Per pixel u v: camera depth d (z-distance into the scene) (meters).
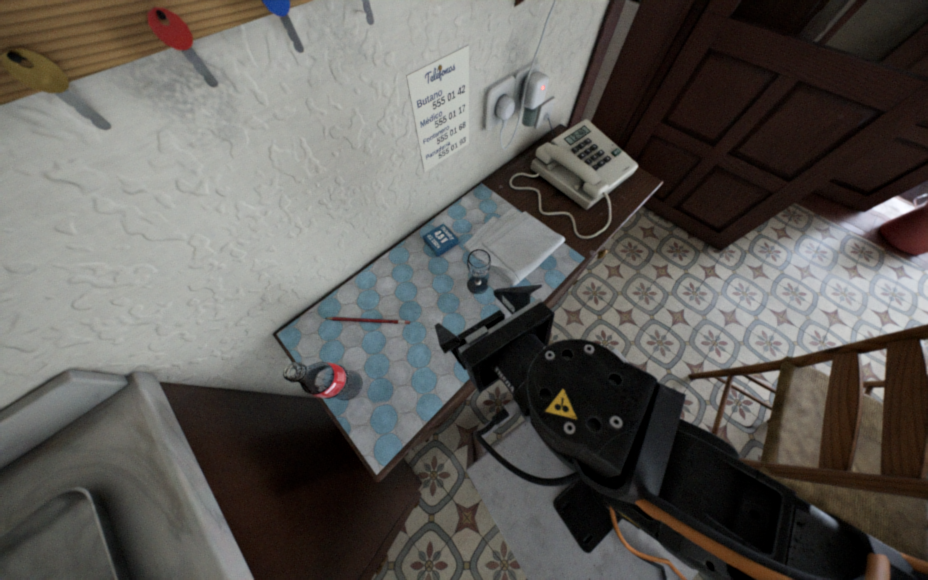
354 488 0.648
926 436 0.516
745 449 1.147
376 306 0.553
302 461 0.562
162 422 0.357
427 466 1.110
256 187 0.343
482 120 0.566
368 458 0.438
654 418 0.147
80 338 0.314
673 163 1.446
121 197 0.264
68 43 0.188
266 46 0.268
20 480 0.324
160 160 0.267
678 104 1.270
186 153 0.277
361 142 0.405
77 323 0.303
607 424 0.137
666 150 1.428
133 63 0.220
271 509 0.415
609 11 0.618
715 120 1.218
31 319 0.275
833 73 0.930
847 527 0.140
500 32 0.455
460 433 1.163
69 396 0.327
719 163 1.309
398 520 0.714
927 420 0.524
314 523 0.465
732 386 1.146
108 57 0.202
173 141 0.265
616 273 1.516
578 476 0.190
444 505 1.055
